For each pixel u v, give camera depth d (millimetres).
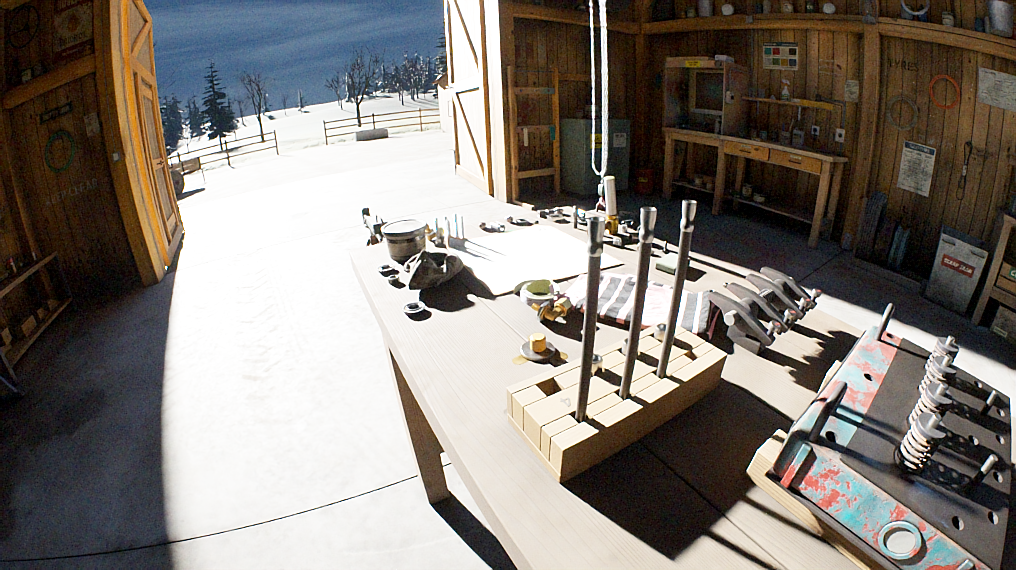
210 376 1669
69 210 2263
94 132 2186
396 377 874
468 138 5111
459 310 579
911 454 155
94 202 2398
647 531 251
